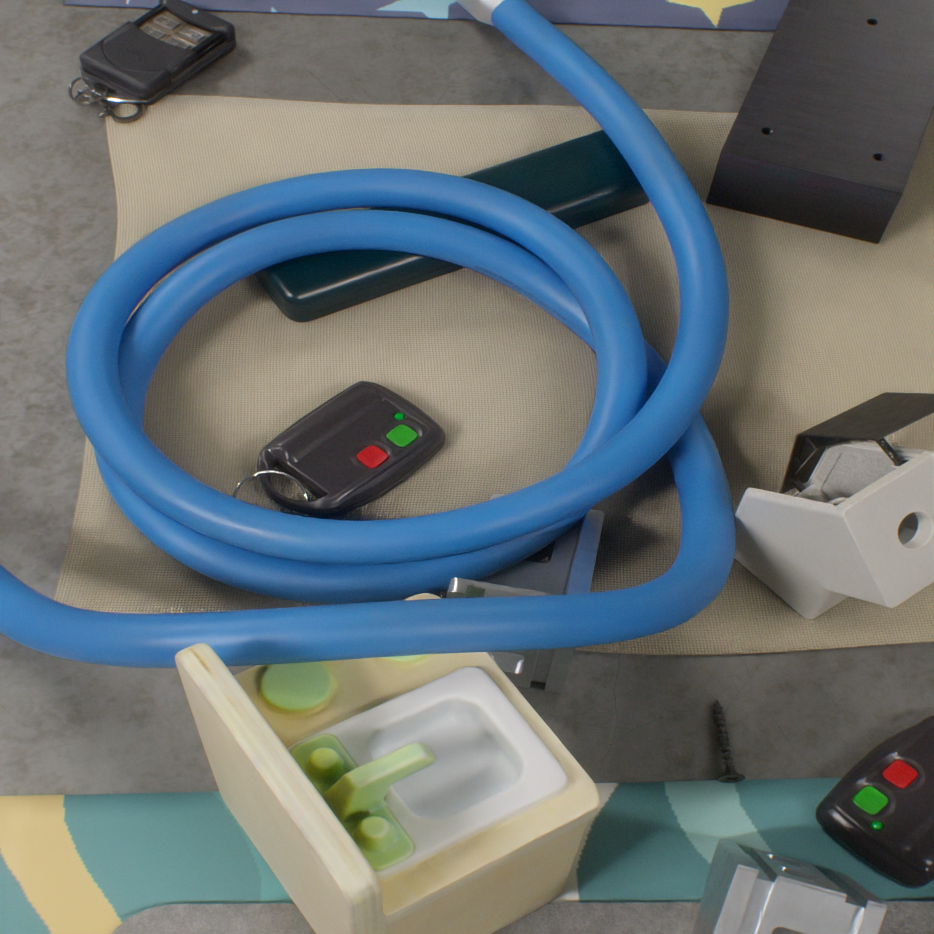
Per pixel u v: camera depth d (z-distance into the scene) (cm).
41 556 54.6
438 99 66.9
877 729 52.1
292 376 58.9
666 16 70.0
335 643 41.1
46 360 59.0
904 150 61.3
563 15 69.9
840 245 63.2
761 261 62.6
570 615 43.0
